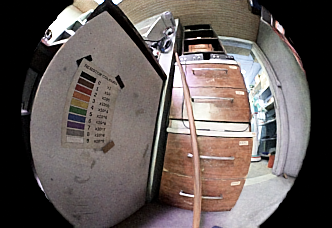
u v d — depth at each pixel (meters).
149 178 0.441
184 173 0.405
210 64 0.519
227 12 0.493
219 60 0.499
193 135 0.276
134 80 0.314
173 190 0.390
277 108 0.522
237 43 0.944
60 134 0.090
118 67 0.235
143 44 0.316
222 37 1.021
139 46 0.327
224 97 0.435
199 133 0.434
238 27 0.673
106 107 0.214
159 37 0.716
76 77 0.119
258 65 1.414
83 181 0.115
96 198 0.127
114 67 0.221
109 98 0.221
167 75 0.595
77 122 0.134
